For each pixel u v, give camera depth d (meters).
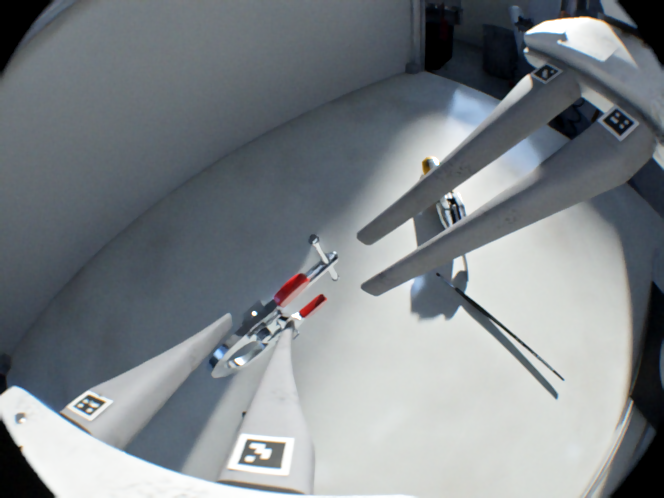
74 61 0.268
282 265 0.469
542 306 0.368
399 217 0.141
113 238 0.564
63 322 0.427
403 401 0.324
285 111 0.730
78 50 0.259
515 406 0.288
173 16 0.366
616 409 0.219
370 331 0.388
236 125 0.655
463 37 3.742
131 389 0.074
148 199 0.592
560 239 0.436
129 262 0.510
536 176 0.079
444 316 0.387
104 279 0.490
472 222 0.096
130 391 0.073
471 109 0.737
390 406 0.322
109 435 0.051
